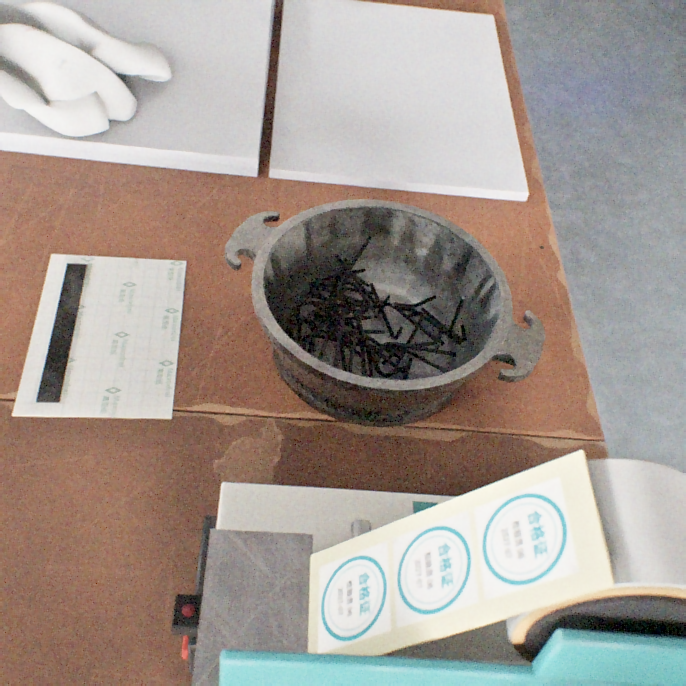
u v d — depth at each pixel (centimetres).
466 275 63.3
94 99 71.1
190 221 70.2
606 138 216.8
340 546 40.3
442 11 95.0
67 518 52.0
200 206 71.5
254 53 83.6
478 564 34.8
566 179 204.2
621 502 33.1
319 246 64.4
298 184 74.9
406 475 56.7
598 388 162.9
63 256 65.9
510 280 70.0
